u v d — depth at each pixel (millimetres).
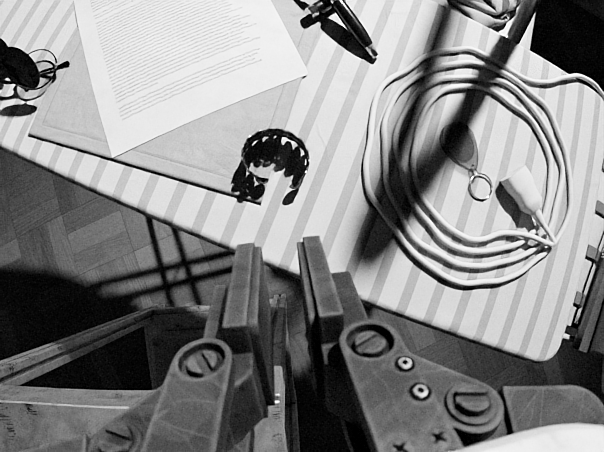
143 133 313
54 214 1170
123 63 319
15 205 1162
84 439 51
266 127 321
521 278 322
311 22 334
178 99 318
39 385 1099
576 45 1381
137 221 1187
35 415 281
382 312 1203
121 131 312
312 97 328
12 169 1175
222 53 325
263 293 91
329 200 318
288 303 1189
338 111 328
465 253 321
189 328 1017
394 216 320
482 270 320
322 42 334
